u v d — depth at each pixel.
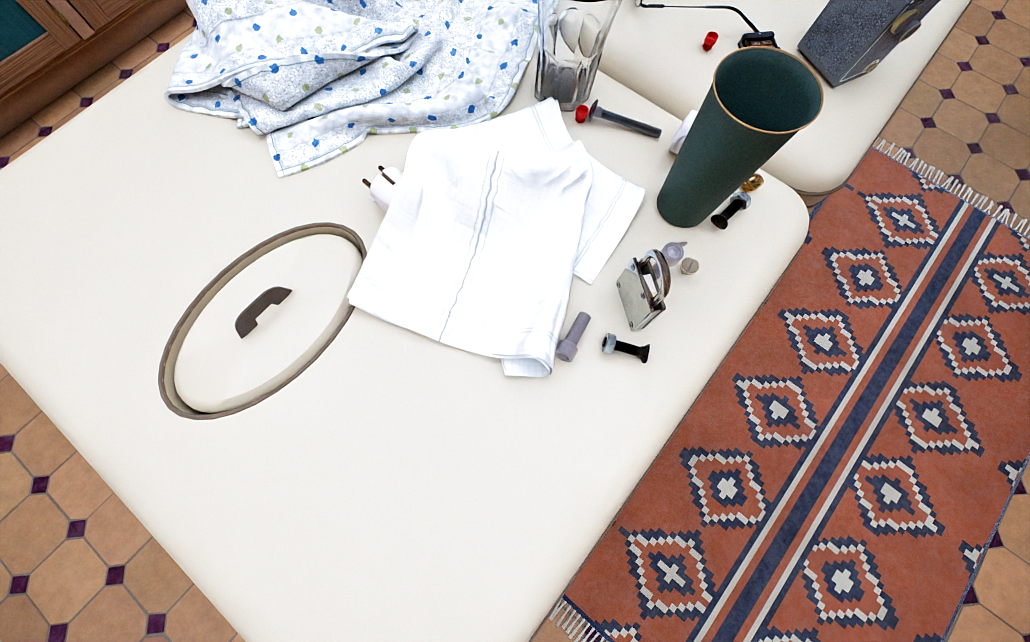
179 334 0.391
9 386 1.099
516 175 0.377
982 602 0.957
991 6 1.501
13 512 1.010
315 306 0.396
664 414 0.369
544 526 0.340
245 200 0.429
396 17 0.472
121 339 0.386
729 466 1.036
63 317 0.392
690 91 0.476
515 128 0.444
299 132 0.439
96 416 0.365
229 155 0.445
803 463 1.039
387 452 0.357
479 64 0.472
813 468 1.035
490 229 0.397
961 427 1.065
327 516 0.342
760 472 1.032
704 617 0.942
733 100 0.341
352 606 0.324
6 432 1.064
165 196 0.430
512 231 0.400
